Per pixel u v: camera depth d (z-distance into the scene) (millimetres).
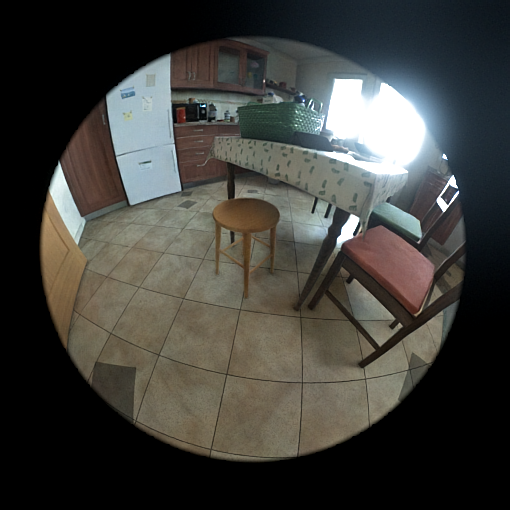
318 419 421
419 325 328
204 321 755
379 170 322
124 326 664
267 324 766
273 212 723
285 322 777
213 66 1373
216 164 2150
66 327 522
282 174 493
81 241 1150
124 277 907
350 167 319
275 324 767
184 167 1899
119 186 1493
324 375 569
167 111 1281
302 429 395
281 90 2340
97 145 1077
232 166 821
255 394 515
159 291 863
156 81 999
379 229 665
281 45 1507
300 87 2394
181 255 1109
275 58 1857
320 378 560
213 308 816
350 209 355
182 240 1240
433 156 1285
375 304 853
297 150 415
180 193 2007
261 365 611
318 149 428
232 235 1145
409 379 466
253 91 1916
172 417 400
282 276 1015
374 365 572
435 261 1215
